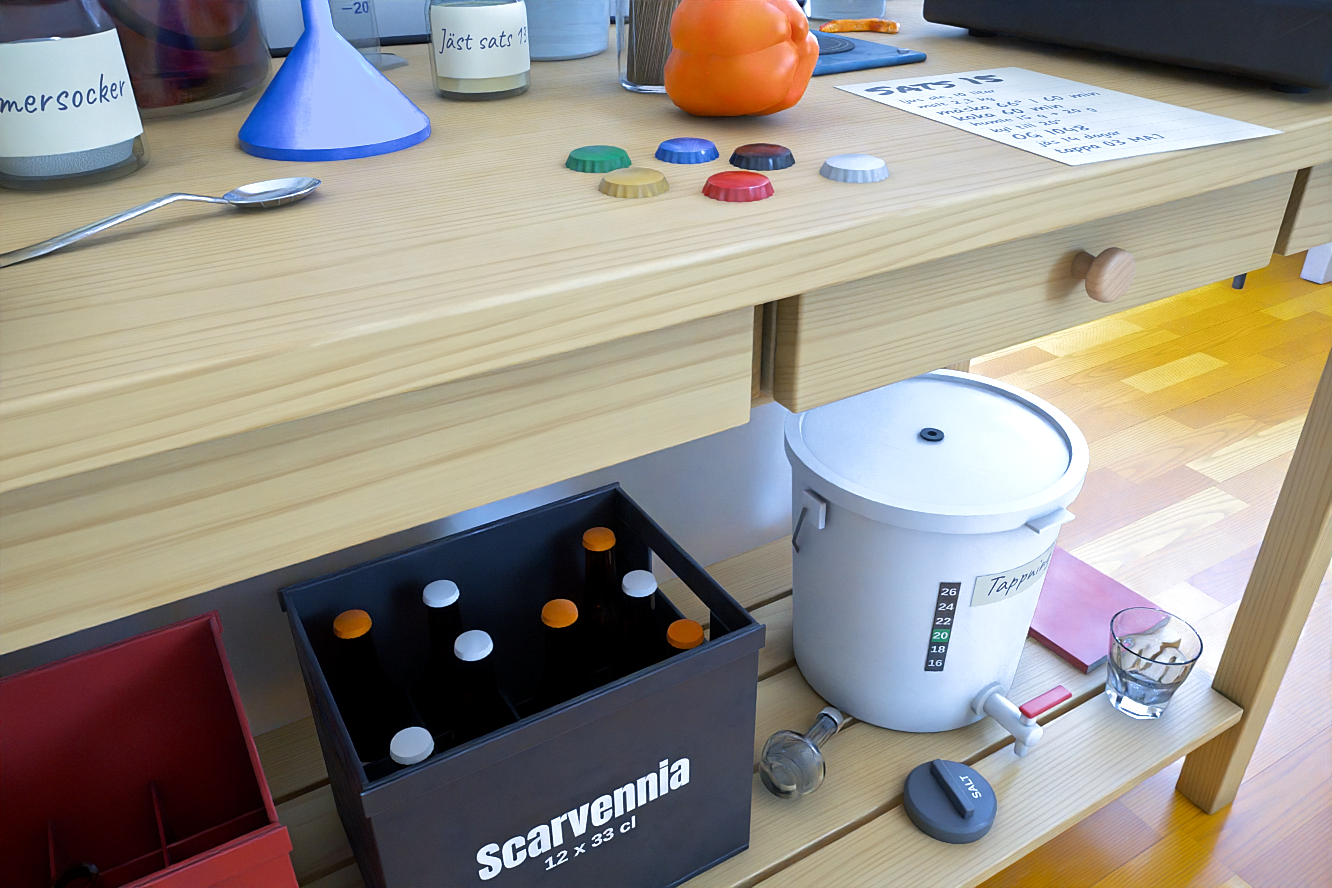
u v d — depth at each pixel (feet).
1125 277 1.807
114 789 2.591
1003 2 2.484
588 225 1.366
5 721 2.364
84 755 2.506
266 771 3.159
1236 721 3.358
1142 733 3.261
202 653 2.551
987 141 1.735
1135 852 3.479
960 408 3.290
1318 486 2.944
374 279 1.201
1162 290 2.038
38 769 2.459
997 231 1.530
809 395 1.646
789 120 1.882
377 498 1.331
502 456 1.404
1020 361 6.796
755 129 1.824
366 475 1.308
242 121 1.915
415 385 1.142
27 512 1.113
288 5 2.604
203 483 1.201
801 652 3.442
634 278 1.230
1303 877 3.389
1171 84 2.131
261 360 1.039
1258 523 5.153
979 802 2.953
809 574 3.202
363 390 1.112
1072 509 5.277
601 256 1.262
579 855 2.505
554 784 2.342
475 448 1.376
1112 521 5.181
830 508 2.966
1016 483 2.900
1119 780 3.098
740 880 2.811
